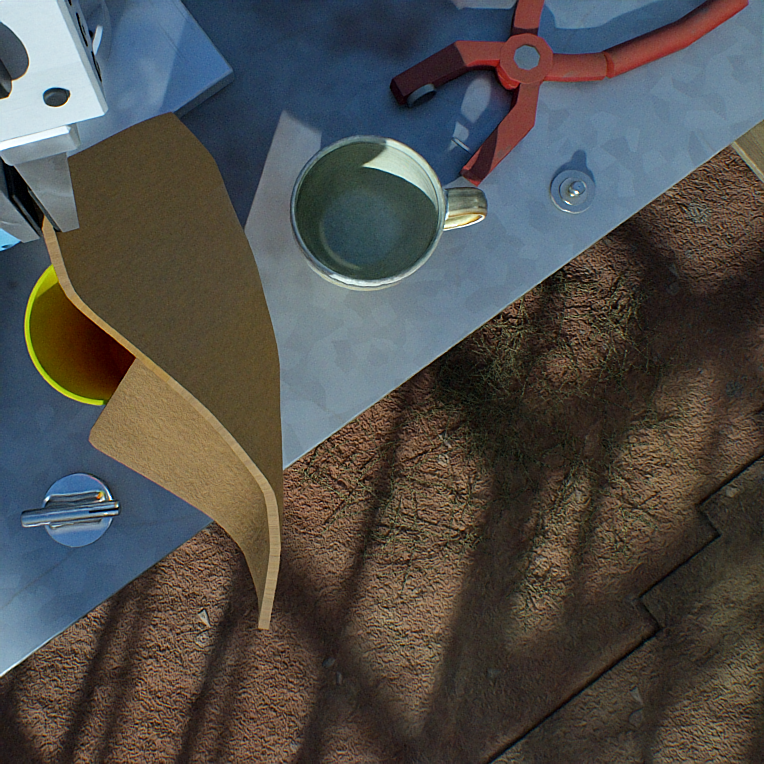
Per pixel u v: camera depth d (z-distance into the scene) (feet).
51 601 1.535
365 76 1.686
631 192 1.636
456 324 1.602
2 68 0.570
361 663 4.236
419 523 4.341
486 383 4.449
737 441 4.375
